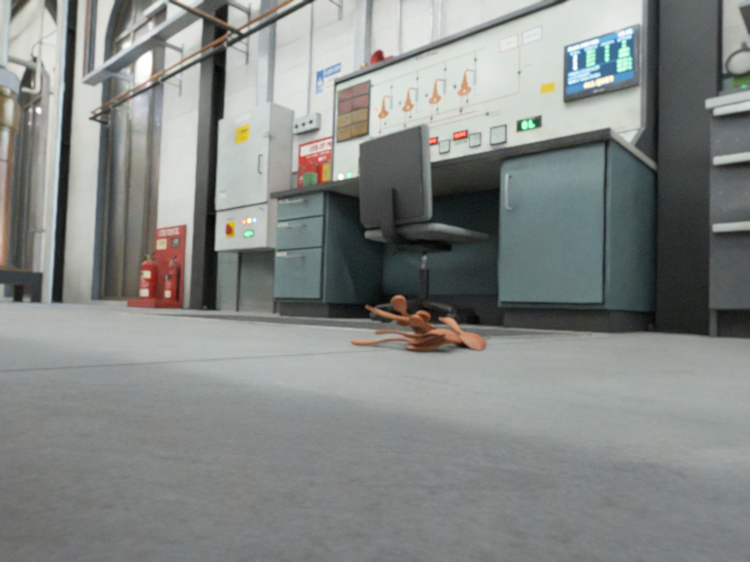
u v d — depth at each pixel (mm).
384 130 3372
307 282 3084
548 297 2119
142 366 519
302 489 184
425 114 3162
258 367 541
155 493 176
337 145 3653
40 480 185
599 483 201
